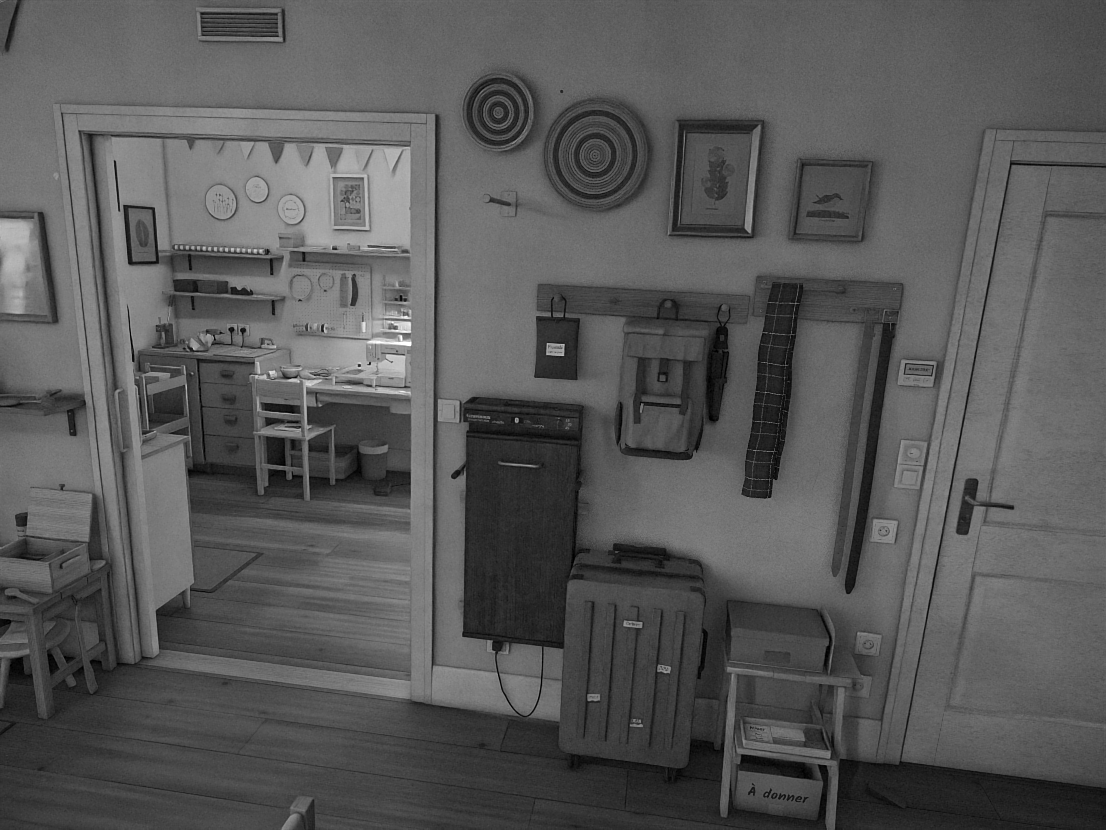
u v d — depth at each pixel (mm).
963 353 2373
